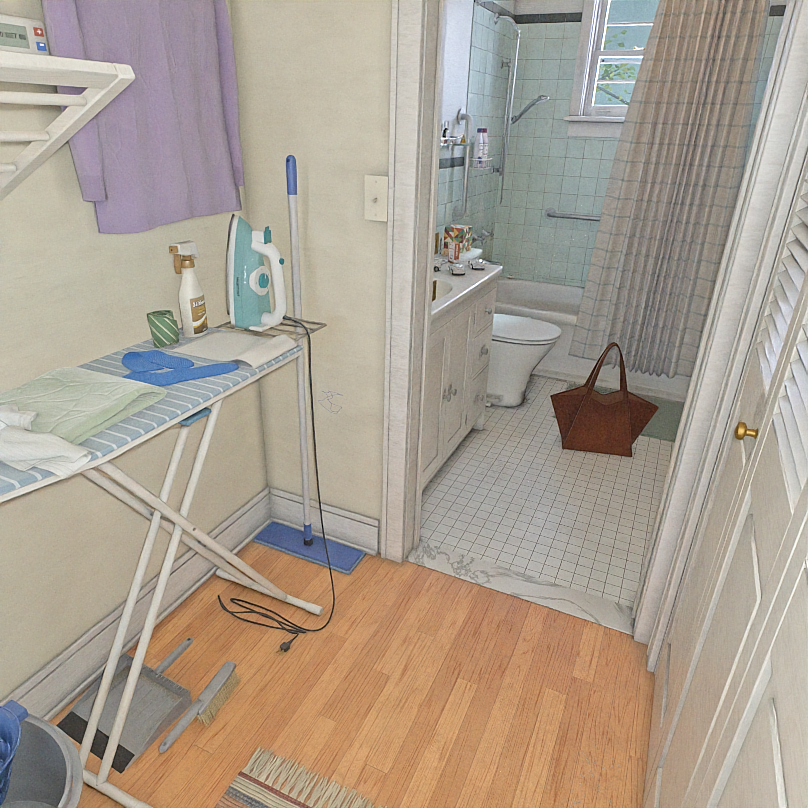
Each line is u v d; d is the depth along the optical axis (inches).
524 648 69.47
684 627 53.59
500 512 93.67
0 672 54.51
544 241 161.89
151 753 56.73
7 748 47.66
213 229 67.56
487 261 154.82
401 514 78.76
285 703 62.00
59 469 37.10
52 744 47.96
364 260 67.81
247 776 54.82
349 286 69.92
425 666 66.75
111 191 51.29
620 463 108.50
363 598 75.94
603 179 150.18
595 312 133.14
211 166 61.17
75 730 58.46
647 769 55.40
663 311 125.61
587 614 74.35
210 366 52.53
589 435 110.70
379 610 74.17
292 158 62.38
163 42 52.67
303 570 80.30
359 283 69.21
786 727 21.77
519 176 158.30
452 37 115.42
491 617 73.68
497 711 61.91
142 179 53.20
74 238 52.37
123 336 59.29
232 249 60.84
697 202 116.44
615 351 132.62
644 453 112.12
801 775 19.42
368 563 81.97
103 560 62.86
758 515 33.77
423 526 89.84
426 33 56.21
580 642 70.53
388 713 61.32
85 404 43.27
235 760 56.36
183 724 56.45
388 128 60.98
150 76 52.48
